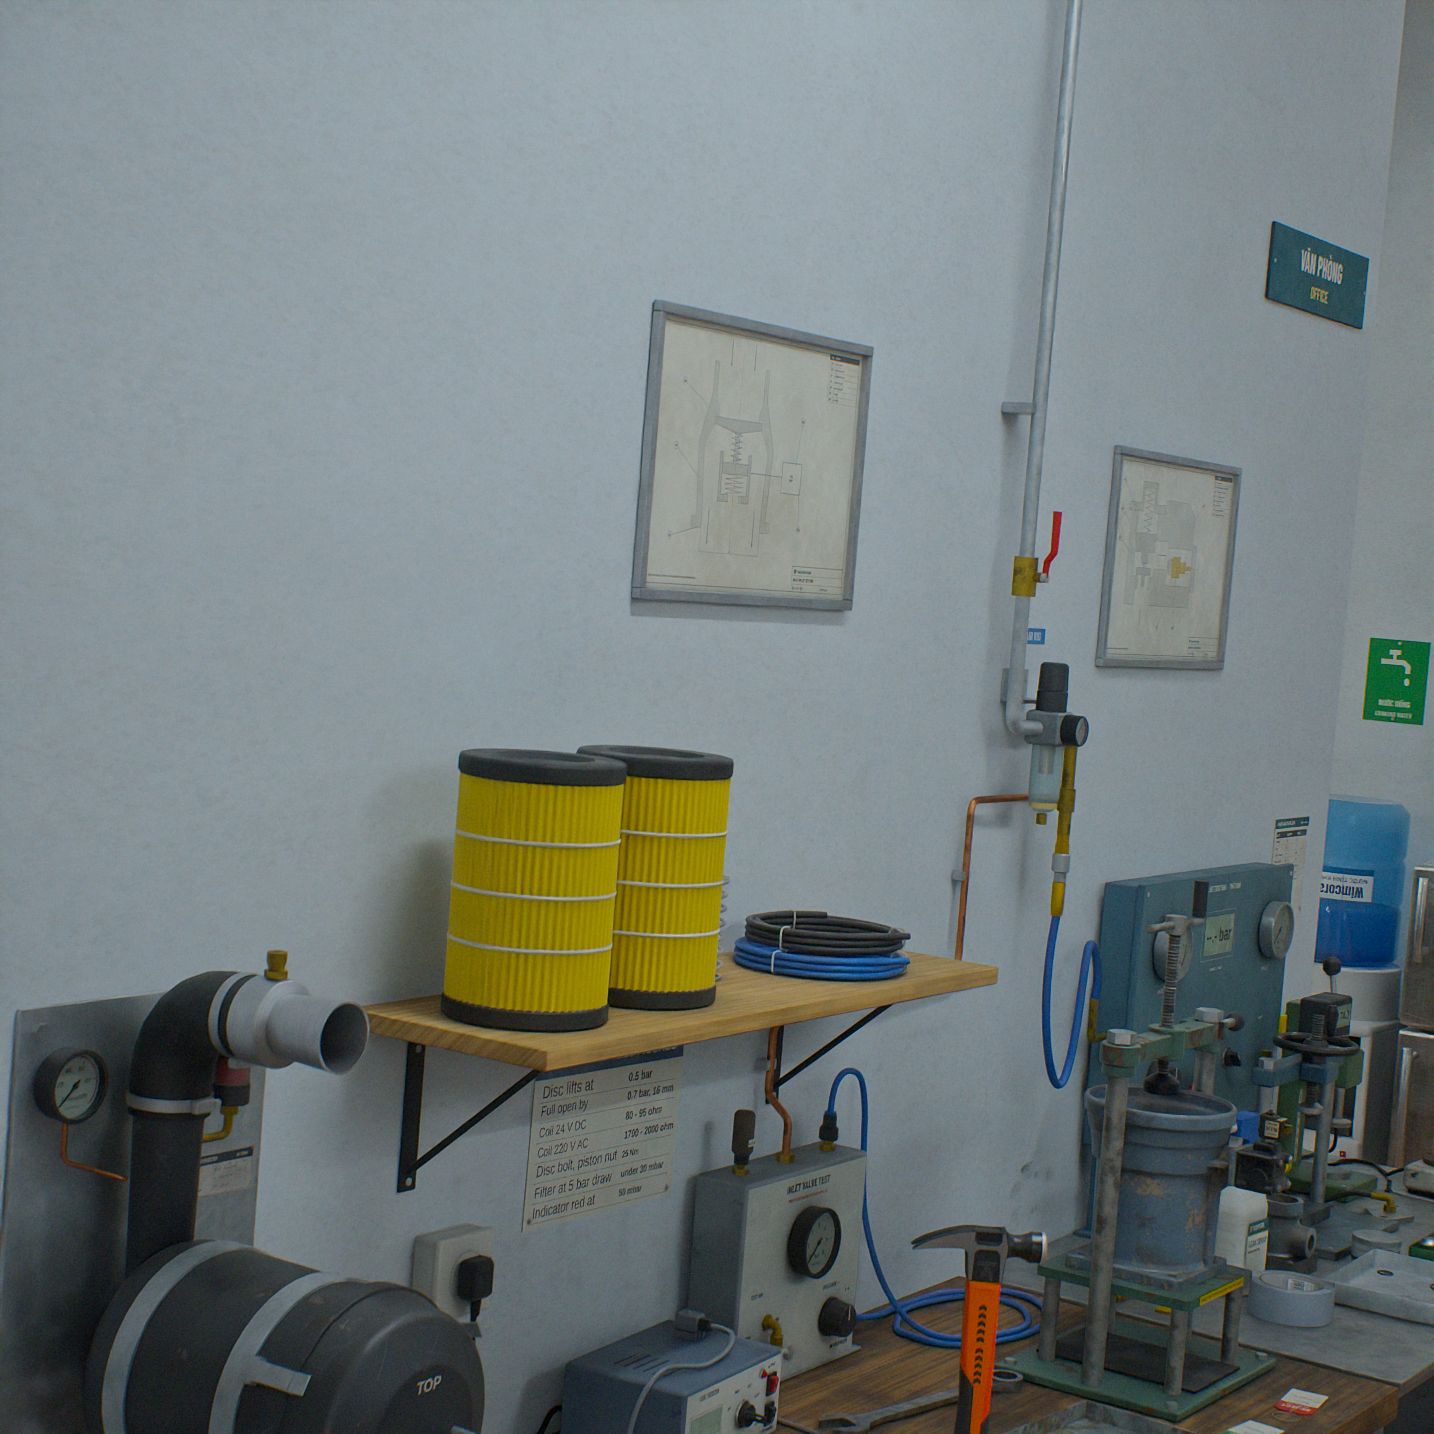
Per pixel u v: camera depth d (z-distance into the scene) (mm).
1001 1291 3426
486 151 2462
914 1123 3365
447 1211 2574
